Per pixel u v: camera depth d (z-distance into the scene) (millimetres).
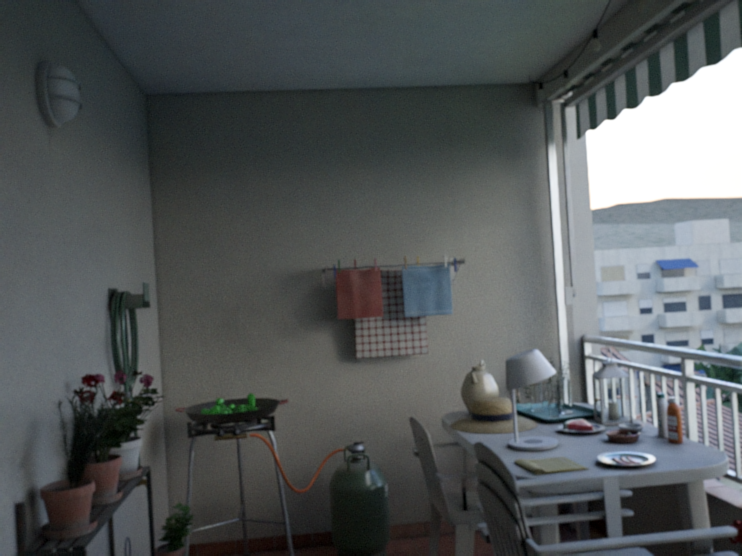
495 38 3355
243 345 3949
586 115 3906
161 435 3809
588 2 2980
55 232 2280
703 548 1764
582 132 3965
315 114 4015
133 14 2823
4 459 1789
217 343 3934
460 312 4086
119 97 3288
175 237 3919
